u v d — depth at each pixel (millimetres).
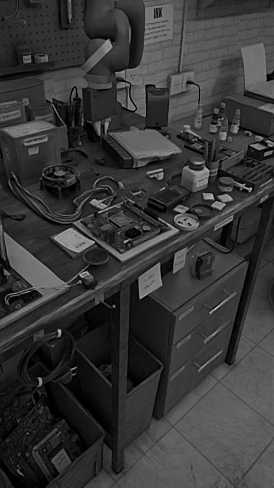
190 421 1665
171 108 2159
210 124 2053
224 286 1469
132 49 1428
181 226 1068
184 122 2193
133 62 1470
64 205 1143
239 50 2349
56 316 829
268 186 1285
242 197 1223
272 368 1888
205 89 2289
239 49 2345
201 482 1484
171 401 1609
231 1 2120
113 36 1181
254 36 2389
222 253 1563
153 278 1048
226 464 1538
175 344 1393
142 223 1067
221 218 1147
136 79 1860
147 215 1086
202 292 1392
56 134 1200
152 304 1365
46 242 1005
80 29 1564
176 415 1683
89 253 950
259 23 2368
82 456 1303
